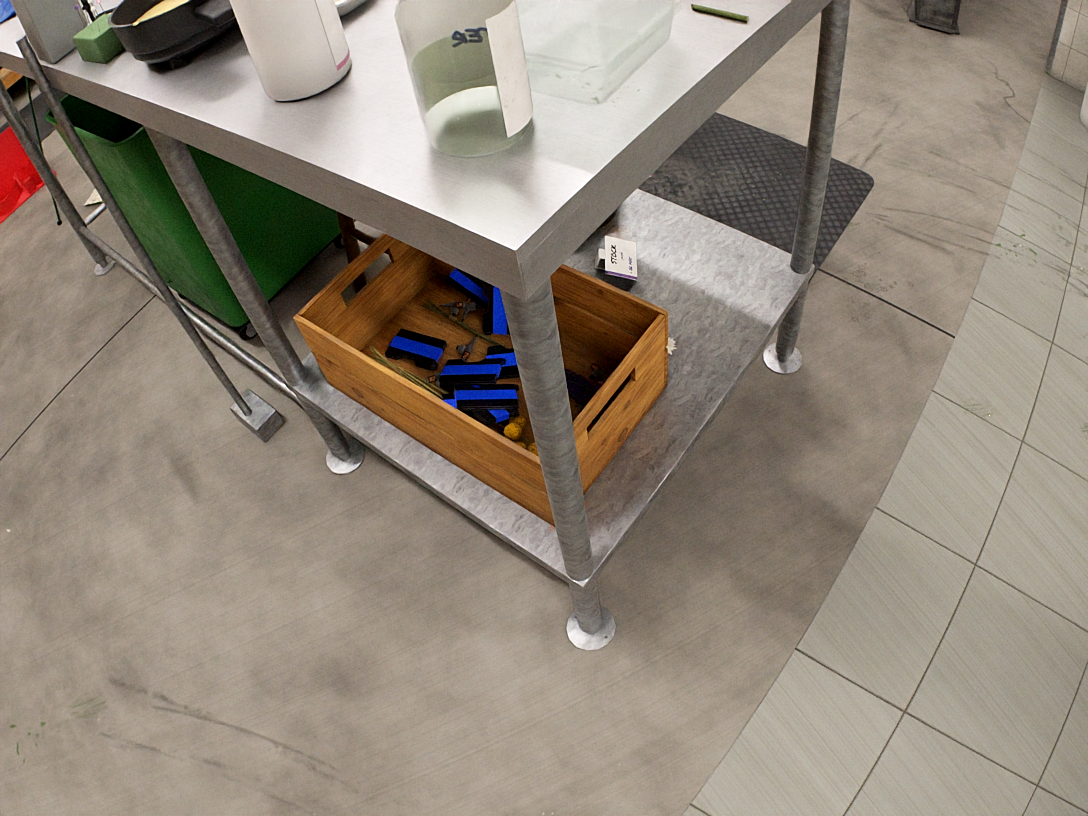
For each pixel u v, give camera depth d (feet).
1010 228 5.257
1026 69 6.619
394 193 1.588
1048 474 4.063
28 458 5.168
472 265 1.588
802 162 5.839
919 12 6.988
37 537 4.734
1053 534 3.841
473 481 3.605
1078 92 6.359
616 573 4.158
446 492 3.590
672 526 4.272
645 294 4.119
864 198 5.568
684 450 3.559
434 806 3.534
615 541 3.349
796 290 4.017
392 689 3.923
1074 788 2.969
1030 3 7.627
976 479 4.138
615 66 1.782
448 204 1.542
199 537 4.591
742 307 3.993
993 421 4.337
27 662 4.167
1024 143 5.863
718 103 1.859
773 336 4.921
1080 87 6.333
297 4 1.659
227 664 4.084
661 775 3.501
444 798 3.554
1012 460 4.164
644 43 1.838
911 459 4.285
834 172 5.737
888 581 3.891
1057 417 4.272
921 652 3.629
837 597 3.892
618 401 3.320
